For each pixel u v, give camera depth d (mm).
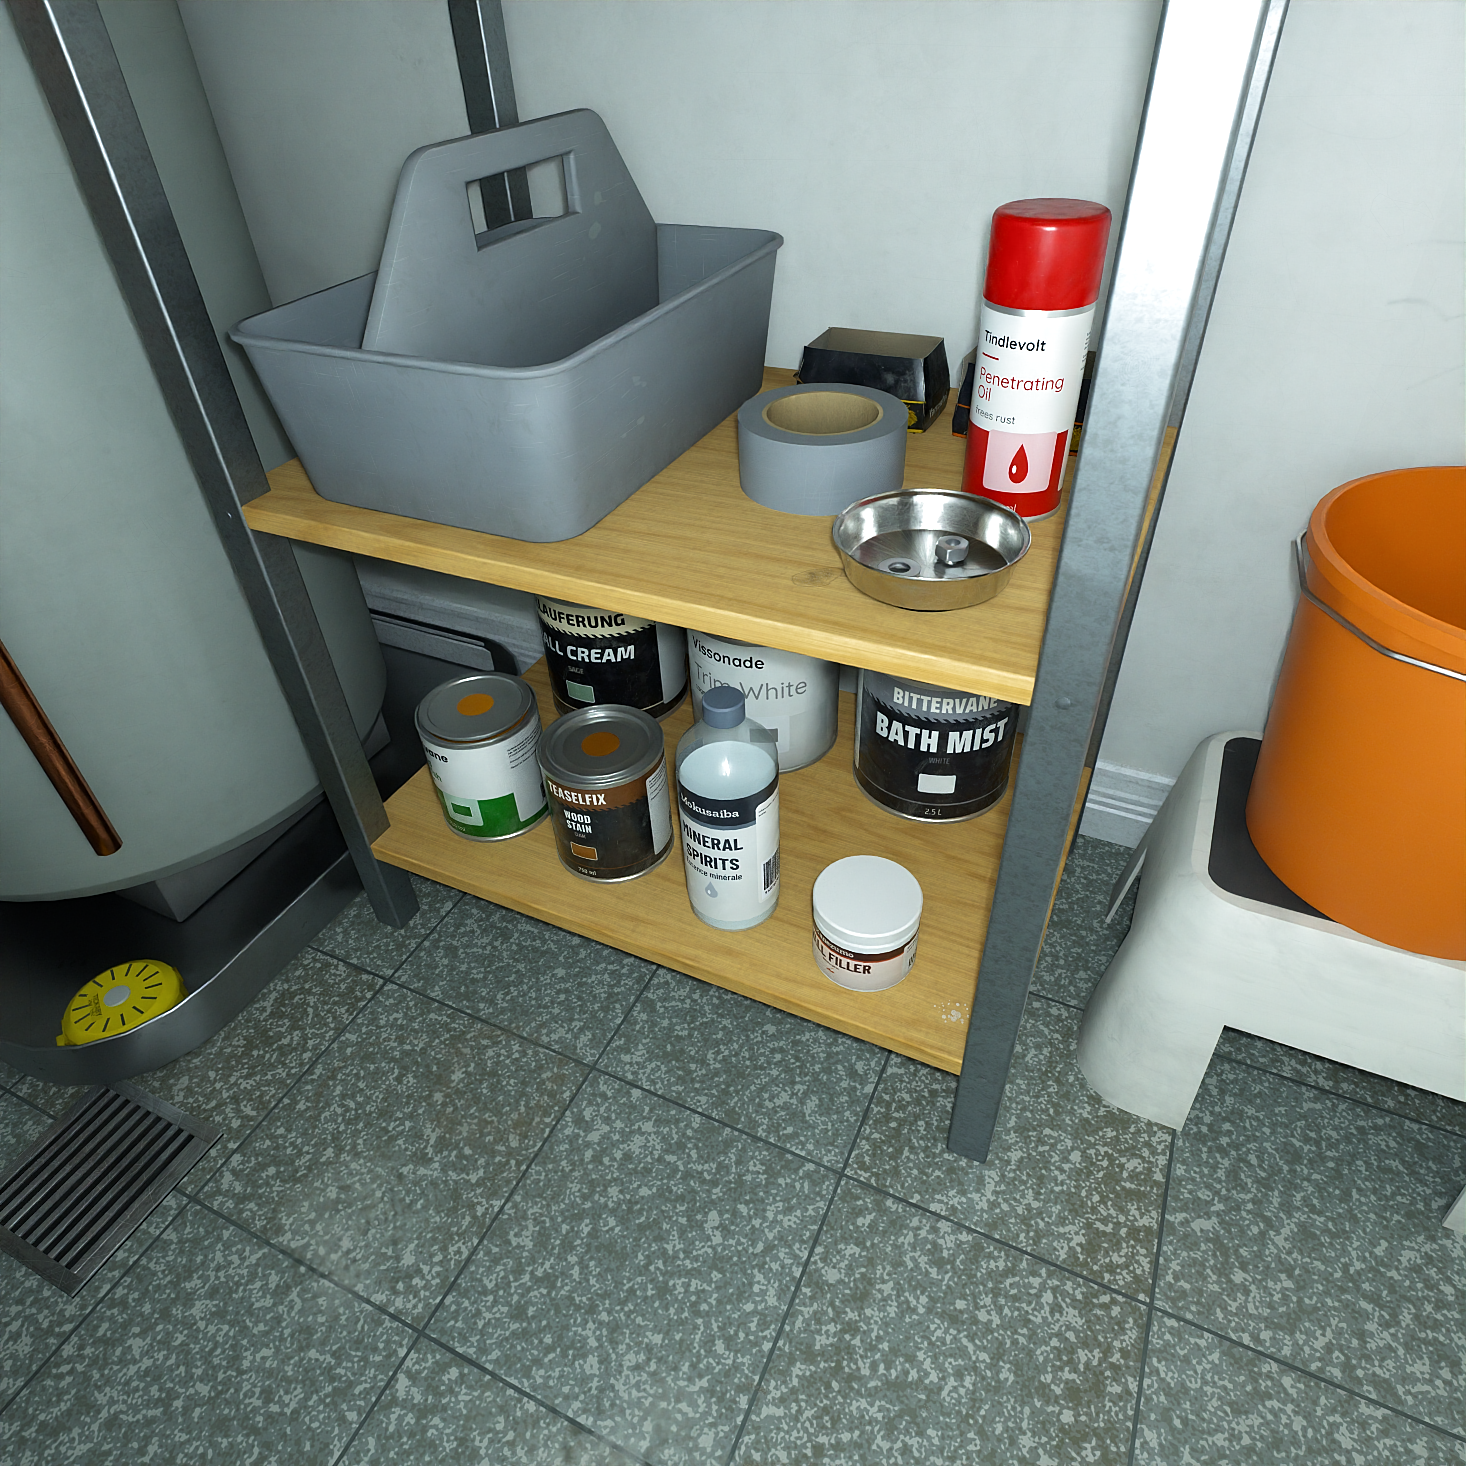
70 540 749
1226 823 742
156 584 807
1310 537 606
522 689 882
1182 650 891
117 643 805
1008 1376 654
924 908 819
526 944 959
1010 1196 748
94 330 708
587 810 801
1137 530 426
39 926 998
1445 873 593
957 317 808
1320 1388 642
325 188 1003
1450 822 571
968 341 815
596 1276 715
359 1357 679
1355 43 610
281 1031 892
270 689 930
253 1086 848
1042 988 895
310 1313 703
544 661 1132
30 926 998
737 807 717
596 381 587
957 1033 724
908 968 757
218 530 837
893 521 595
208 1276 726
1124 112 680
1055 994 889
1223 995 708
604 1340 681
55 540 743
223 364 654
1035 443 592
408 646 1369
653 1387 658
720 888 772
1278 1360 655
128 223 579
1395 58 606
